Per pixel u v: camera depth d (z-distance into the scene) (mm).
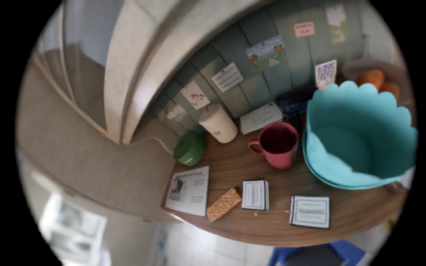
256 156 261
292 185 155
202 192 284
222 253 562
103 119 253
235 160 299
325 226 55
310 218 77
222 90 344
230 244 605
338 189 85
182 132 577
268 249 422
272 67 250
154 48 82
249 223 155
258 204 146
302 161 169
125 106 144
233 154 321
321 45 142
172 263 608
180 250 741
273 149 234
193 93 366
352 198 56
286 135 188
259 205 144
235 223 171
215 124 311
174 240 892
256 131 319
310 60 192
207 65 278
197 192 296
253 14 143
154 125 474
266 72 267
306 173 148
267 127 191
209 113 309
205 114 322
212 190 275
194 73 303
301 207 97
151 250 786
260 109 351
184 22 62
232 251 543
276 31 168
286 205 138
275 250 321
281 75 262
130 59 75
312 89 195
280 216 130
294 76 251
